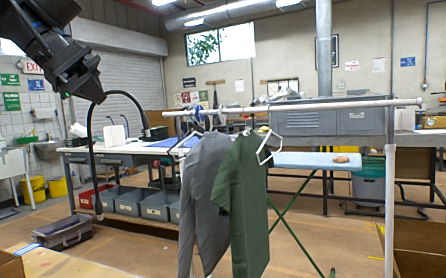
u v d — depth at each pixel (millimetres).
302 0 4356
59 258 731
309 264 2125
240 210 1152
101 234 2881
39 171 4355
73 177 4619
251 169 1296
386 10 4789
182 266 1198
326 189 2871
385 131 2505
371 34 4943
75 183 4618
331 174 3489
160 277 2092
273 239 2535
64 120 4704
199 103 6748
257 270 1362
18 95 4073
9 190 3984
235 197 1131
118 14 5732
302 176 3667
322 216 2940
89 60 412
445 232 1706
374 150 4822
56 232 2510
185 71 6795
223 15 5025
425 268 1762
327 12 2876
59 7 401
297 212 3084
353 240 2424
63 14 410
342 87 5263
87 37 4776
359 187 2976
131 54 6074
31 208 3834
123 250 2526
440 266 1728
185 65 6768
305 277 1976
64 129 4723
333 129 2706
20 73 4109
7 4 414
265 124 5330
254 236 1326
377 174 2859
